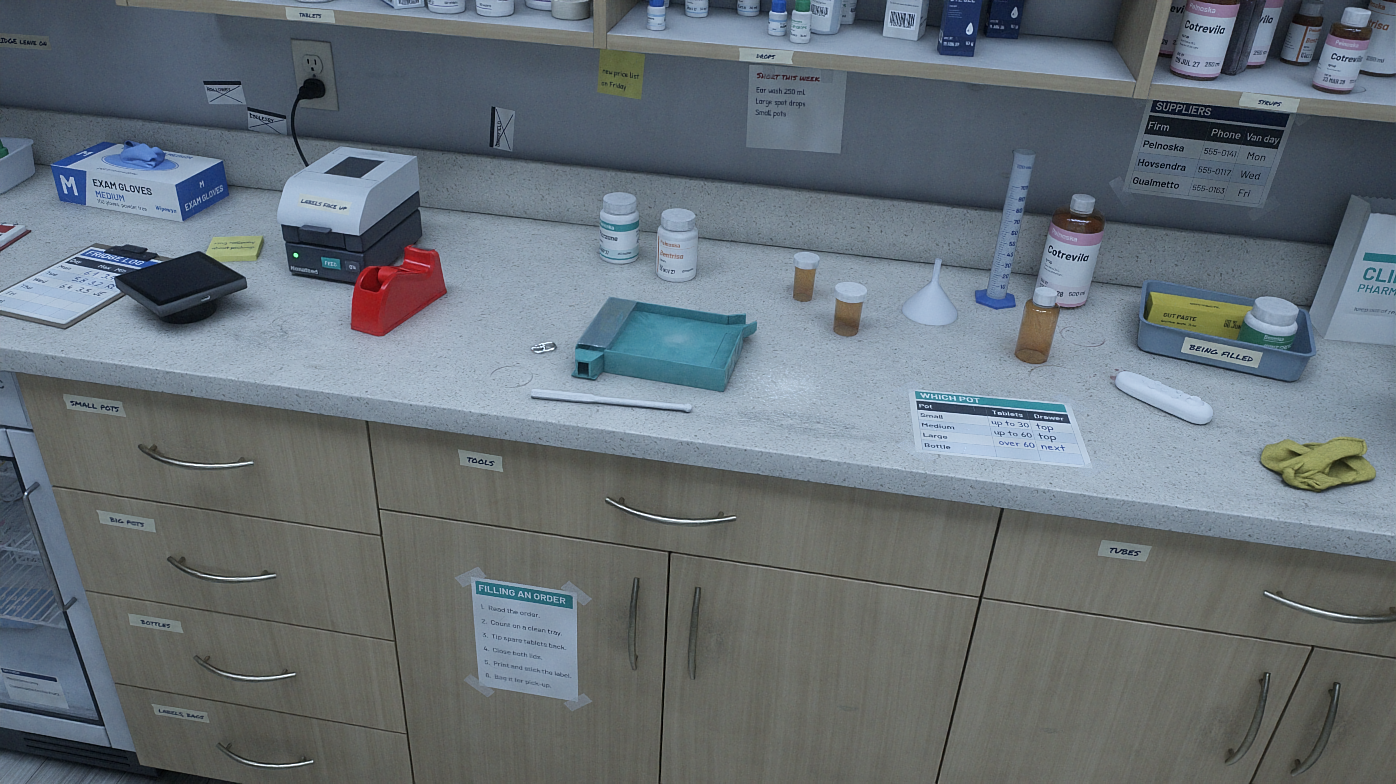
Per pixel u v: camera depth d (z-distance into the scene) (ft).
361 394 4.552
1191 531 4.195
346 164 5.511
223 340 4.878
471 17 5.070
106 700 6.006
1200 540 4.259
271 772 6.015
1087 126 5.483
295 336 4.937
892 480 4.309
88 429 4.957
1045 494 4.222
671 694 5.179
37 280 5.256
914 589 4.620
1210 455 4.451
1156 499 4.177
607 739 5.414
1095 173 5.594
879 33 5.163
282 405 4.639
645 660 5.095
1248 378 5.006
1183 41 4.681
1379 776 4.704
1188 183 5.537
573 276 5.585
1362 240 5.106
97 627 5.645
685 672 5.090
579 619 5.034
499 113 5.972
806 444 4.387
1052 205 5.715
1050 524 4.338
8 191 6.188
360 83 6.023
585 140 5.970
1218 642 4.490
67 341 4.810
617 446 4.451
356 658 5.427
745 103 5.718
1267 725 4.666
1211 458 4.433
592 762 5.520
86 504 5.203
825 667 4.926
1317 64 5.052
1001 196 5.737
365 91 6.042
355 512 4.935
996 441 4.464
